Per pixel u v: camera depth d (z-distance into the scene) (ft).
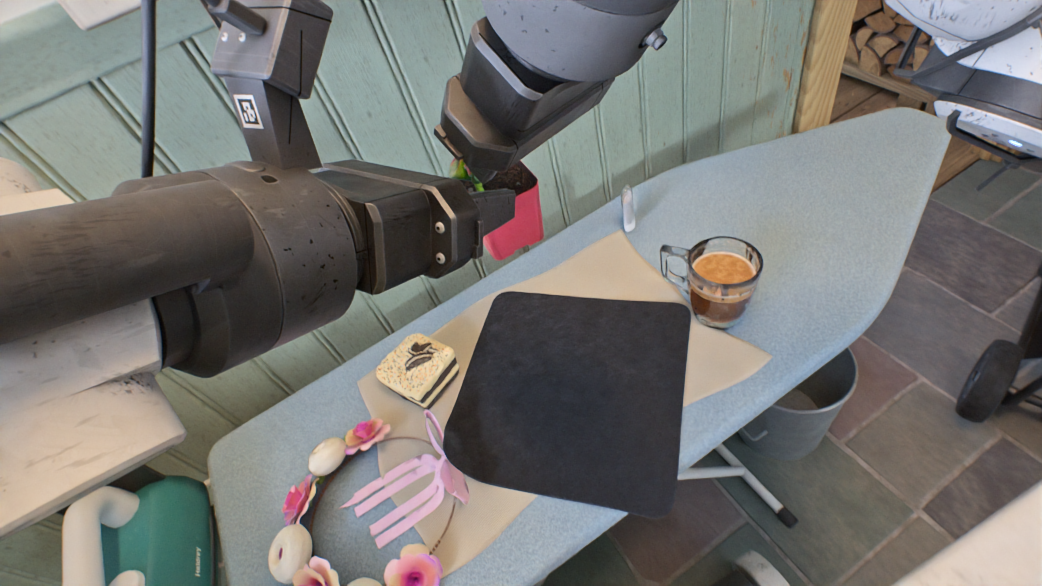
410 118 2.092
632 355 2.122
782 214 2.431
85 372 0.566
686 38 2.586
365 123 2.011
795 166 2.607
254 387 2.456
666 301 2.261
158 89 1.620
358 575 1.818
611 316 2.264
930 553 3.894
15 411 0.522
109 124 1.607
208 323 0.686
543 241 2.893
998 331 4.821
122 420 0.577
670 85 2.711
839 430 4.575
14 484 0.512
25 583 2.427
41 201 0.596
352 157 2.065
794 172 2.583
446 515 1.882
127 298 0.552
